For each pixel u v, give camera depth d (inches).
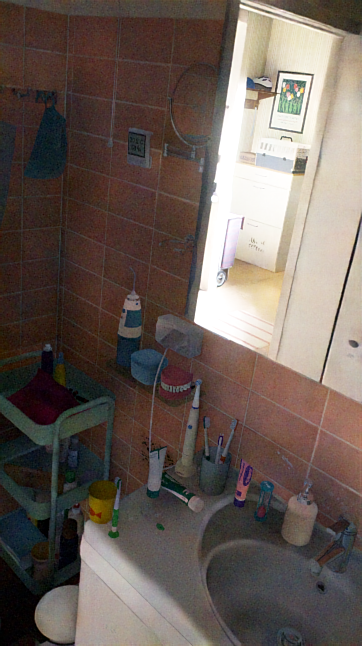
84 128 64.55
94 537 47.99
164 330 58.70
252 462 56.51
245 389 55.21
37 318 74.47
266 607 49.39
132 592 46.12
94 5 59.74
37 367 75.25
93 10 60.00
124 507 51.04
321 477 50.90
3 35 58.18
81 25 61.34
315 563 43.84
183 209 56.20
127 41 56.98
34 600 76.88
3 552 76.17
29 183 66.46
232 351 55.42
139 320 60.27
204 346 58.03
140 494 52.92
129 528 48.72
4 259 67.69
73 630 62.12
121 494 74.50
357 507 48.84
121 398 70.07
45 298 74.23
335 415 48.50
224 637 40.09
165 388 56.55
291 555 49.16
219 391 57.79
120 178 61.94
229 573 50.00
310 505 49.00
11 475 71.56
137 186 60.25
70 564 74.12
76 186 67.83
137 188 60.30
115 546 46.70
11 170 64.21
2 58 58.96
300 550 49.50
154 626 44.83
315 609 48.29
